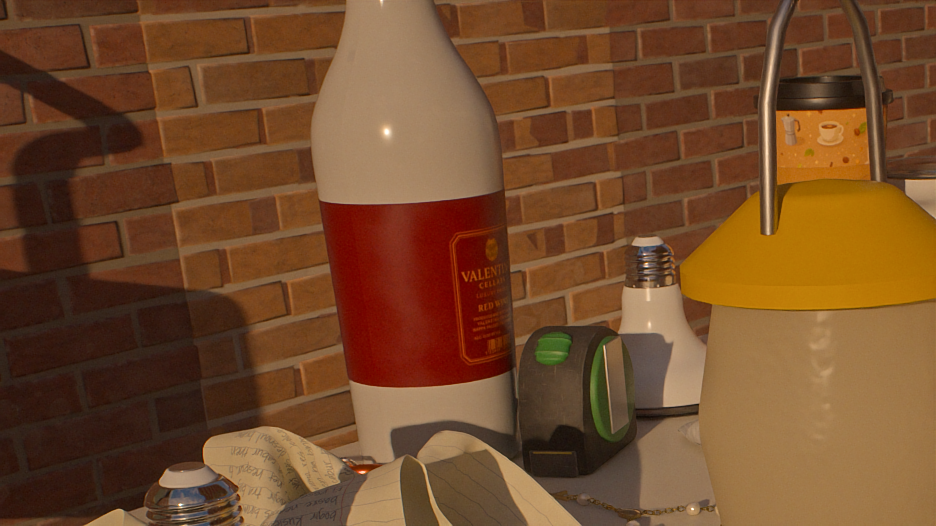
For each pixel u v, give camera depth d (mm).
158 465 2511
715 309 530
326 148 777
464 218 787
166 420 2513
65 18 2294
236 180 2545
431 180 774
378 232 779
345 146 770
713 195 3472
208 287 2534
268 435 640
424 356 799
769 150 498
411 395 806
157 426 2503
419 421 810
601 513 756
